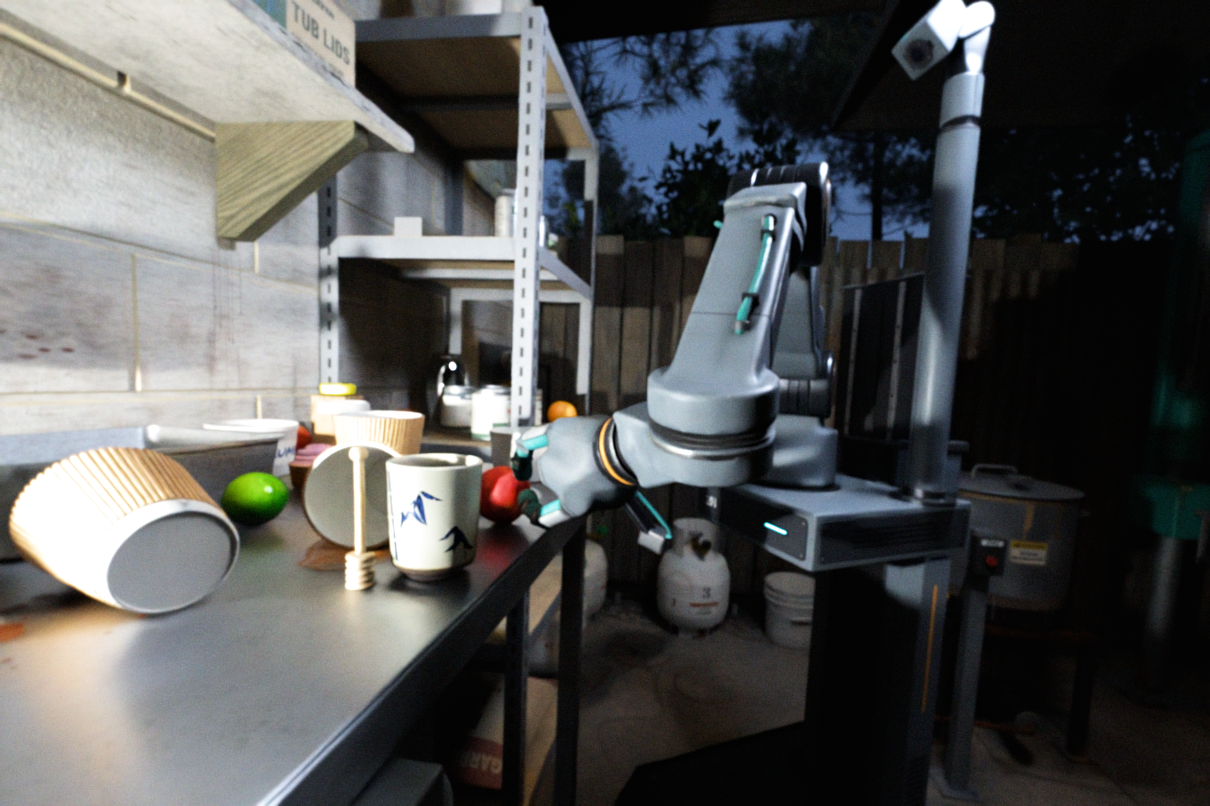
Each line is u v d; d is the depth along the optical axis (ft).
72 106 2.110
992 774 4.844
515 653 3.523
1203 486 5.881
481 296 5.235
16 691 0.862
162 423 2.534
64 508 1.115
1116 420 7.465
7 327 1.950
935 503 2.502
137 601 1.094
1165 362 6.313
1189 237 6.155
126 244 2.344
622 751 4.925
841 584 3.342
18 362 1.987
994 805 4.479
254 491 1.713
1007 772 4.878
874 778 3.103
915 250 7.658
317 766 0.759
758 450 1.036
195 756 0.738
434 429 4.283
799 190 1.495
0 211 1.915
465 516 1.380
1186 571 7.497
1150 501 6.276
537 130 3.218
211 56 2.117
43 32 2.001
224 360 2.846
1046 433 7.572
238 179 2.713
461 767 3.989
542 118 3.283
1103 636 7.809
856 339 3.251
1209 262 5.855
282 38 2.029
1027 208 19.577
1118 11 5.626
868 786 3.142
